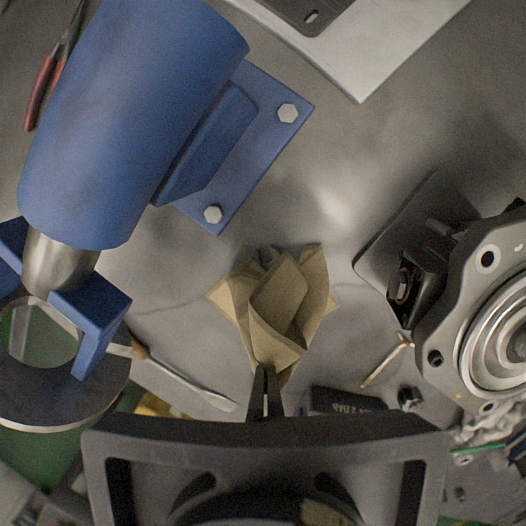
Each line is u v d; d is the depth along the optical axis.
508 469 0.404
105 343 0.178
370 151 0.244
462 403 0.165
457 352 0.148
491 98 0.207
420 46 0.192
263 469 0.060
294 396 0.356
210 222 0.261
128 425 0.069
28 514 2.322
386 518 0.068
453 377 0.158
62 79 0.091
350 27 0.194
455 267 0.141
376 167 0.249
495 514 0.498
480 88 0.206
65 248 0.132
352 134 0.241
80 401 0.165
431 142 0.233
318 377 0.340
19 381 0.143
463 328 0.143
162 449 0.061
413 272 0.217
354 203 0.263
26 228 0.159
